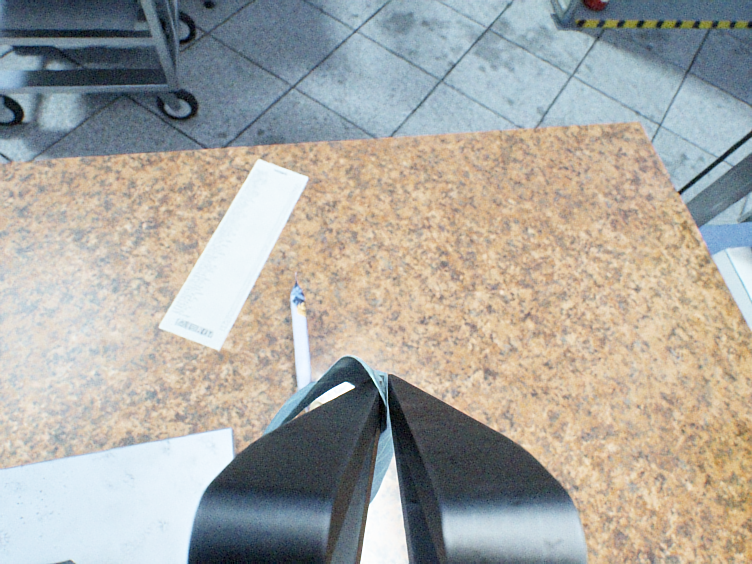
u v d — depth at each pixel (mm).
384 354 584
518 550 64
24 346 531
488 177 724
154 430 513
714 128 1913
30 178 619
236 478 72
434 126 1711
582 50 2005
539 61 1938
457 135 751
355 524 103
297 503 67
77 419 507
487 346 607
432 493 73
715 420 607
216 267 601
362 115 1688
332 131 1638
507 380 591
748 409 620
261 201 651
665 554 531
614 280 676
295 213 651
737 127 1934
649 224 728
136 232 607
